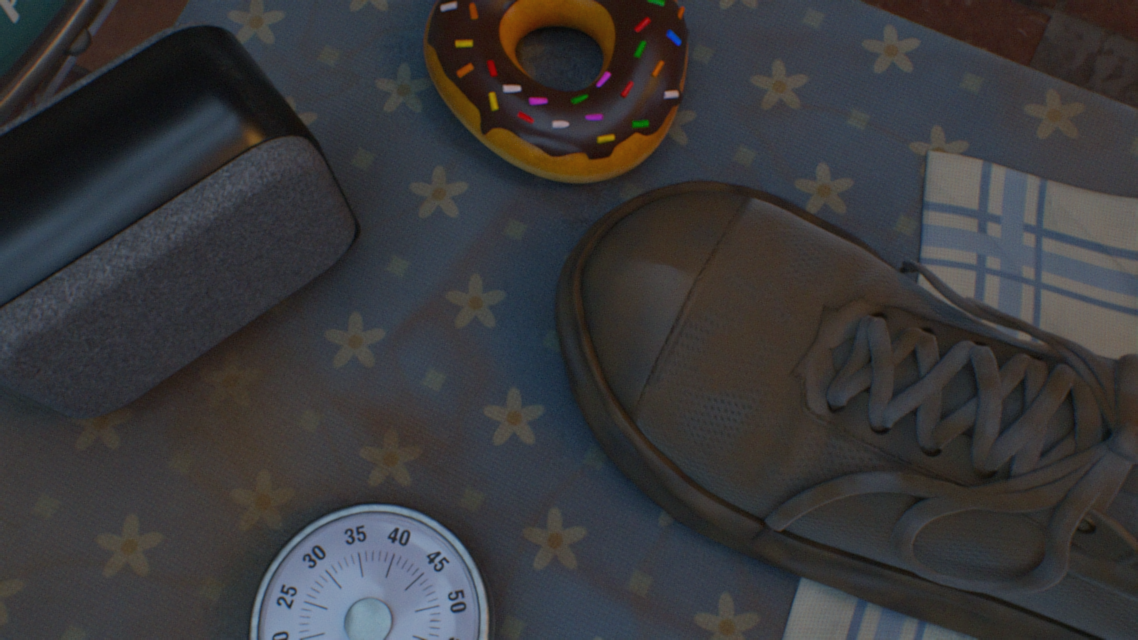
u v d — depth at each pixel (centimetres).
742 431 37.8
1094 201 45.8
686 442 38.9
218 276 37.8
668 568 42.1
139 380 40.3
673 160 46.6
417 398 43.9
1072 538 33.1
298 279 41.9
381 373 44.2
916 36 48.1
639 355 38.8
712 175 46.4
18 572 42.2
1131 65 145.3
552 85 47.5
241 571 42.1
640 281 38.8
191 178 34.6
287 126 35.7
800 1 48.5
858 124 46.9
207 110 35.2
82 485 43.0
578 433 43.5
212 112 35.1
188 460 43.3
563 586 41.9
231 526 42.6
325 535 40.1
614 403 39.9
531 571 42.1
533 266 45.3
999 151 46.6
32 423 43.7
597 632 41.5
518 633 41.5
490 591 41.3
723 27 48.2
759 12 48.4
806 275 38.9
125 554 42.3
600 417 41.2
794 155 46.6
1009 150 46.6
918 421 35.0
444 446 43.4
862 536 37.3
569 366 41.5
